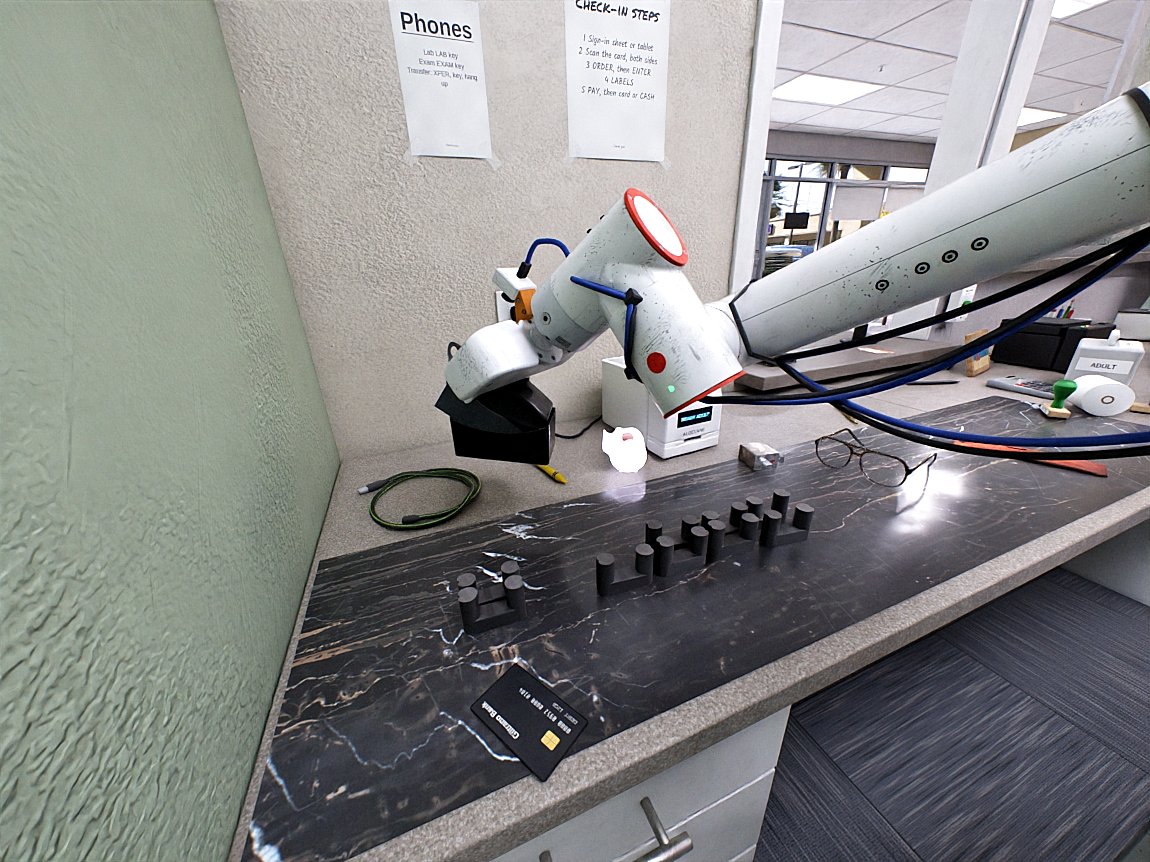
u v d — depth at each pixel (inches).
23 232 7.85
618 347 38.01
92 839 7.01
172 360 11.99
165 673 9.41
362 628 16.60
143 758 8.37
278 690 14.30
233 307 17.09
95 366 9.02
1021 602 52.40
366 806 11.01
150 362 10.96
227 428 14.59
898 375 12.49
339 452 32.09
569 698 13.53
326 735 12.76
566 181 31.52
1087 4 117.93
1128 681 42.37
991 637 47.86
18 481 6.88
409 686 14.17
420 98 26.53
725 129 34.76
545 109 29.38
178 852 8.82
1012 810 33.05
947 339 56.29
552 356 18.21
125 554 8.88
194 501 11.78
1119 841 31.07
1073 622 49.29
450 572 19.49
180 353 12.48
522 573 19.22
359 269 28.50
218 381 14.57
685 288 13.46
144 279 11.37
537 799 11.04
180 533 10.89
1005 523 21.17
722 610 16.68
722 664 14.44
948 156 49.07
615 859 15.34
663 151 33.44
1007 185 10.14
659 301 13.15
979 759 36.45
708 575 18.57
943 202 11.10
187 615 10.55
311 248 27.12
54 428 7.74
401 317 30.49
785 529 20.45
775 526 19.72
